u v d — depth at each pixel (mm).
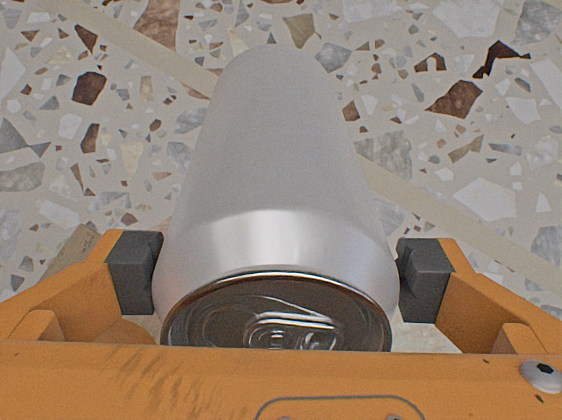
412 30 594
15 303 80
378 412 53
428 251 101
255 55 179
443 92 572
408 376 58
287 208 85
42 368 58
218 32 580
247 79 154
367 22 594
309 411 53
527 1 616
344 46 583
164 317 94
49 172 521
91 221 508
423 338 491
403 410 54
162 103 550
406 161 545
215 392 56
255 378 58
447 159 548
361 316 92
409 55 584
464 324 93
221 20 585
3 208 508
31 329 74
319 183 95
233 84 158
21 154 525
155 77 559
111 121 541
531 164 551
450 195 536
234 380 57
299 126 118
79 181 520
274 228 83
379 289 90
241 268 81
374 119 557
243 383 57
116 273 96
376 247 91
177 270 88
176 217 102
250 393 55
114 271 96
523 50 594
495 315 85
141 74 559
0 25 569
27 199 512
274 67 161
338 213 88
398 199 531
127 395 55
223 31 581
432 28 596
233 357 61
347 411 53
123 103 548
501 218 531
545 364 59
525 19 608
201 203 95
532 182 545
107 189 519
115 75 557
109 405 53
